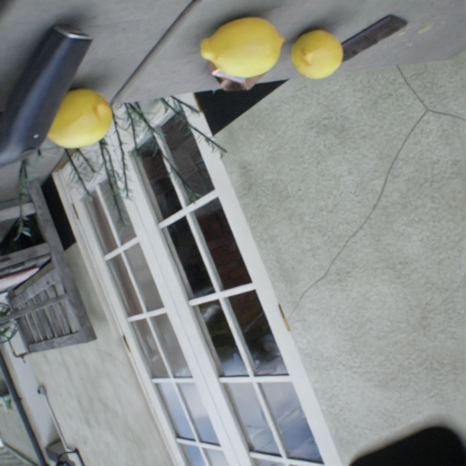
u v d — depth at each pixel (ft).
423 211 3.549
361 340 4.363
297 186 4.442
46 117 1.218
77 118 1.402
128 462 10.387
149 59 1.510
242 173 4.960
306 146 4.229
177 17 1.297
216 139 5.118
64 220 9.087
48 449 16.959
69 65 1.127
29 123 1.197
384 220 3.834
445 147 3.280
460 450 0.246
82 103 1.403
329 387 4.855
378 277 4.031
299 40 1.695
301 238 4.587
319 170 4.196
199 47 1.534
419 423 4.098
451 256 3.472
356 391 4.582
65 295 8.652
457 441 0.251
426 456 0.257
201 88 1.919
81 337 8.971
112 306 8.810
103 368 9.775
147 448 9.231
